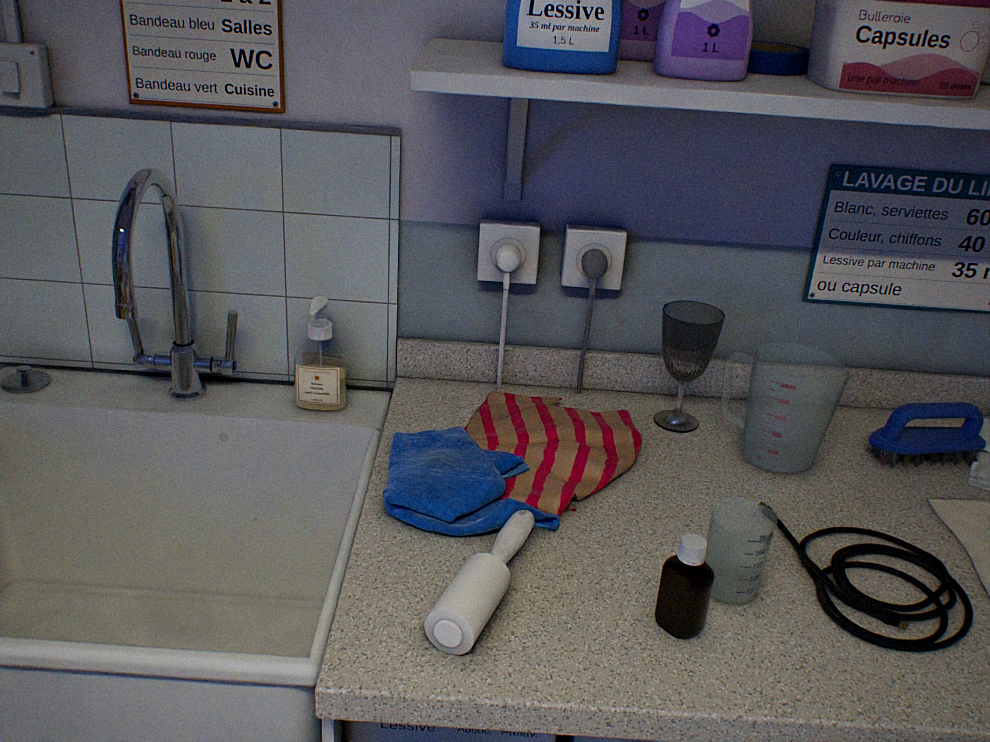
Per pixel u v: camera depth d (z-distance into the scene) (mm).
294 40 1275
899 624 1008
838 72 1061
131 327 1392
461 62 1091
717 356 1455
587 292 1416
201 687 968
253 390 1463
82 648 949
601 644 963
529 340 1452
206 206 1370
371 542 1090
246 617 1466
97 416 1389
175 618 1454
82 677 967
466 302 1428
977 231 1356
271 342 1458
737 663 950
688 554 942
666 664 943
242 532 1457
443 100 1303
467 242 1388
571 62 1056
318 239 1386
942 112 1027
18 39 1271
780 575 1081
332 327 1445
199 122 1317
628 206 1359
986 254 1370
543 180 1347
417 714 895
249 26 1264
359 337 1451
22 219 1385
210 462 1413
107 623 1435
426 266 1406
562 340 1450
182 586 1496
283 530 1454
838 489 1252
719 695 909
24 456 1417
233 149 1334
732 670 940
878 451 1349
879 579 1085
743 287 1406
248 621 1458
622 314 1429
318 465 1411
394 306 1428
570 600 1021
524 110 1172
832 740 895
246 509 1441
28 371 1427
